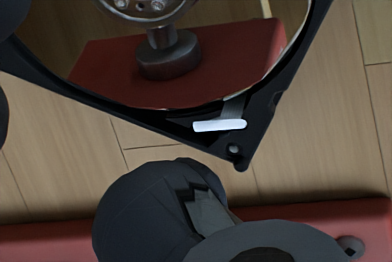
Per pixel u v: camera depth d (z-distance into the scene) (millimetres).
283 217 355
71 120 359
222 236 115
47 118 360
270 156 352
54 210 385
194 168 134
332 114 338
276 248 111
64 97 353
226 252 113
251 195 364
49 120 360
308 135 345
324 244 112
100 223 128
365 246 352
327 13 317
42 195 381
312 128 343
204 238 118
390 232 348
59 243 378
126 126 356
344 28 319
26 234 383
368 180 351
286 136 346
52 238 378
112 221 126
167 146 358
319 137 344
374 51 322
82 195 378
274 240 113
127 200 126
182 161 135
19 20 113
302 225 115
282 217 355
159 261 118
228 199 367
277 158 352
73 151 367
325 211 353
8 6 110
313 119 341
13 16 111
